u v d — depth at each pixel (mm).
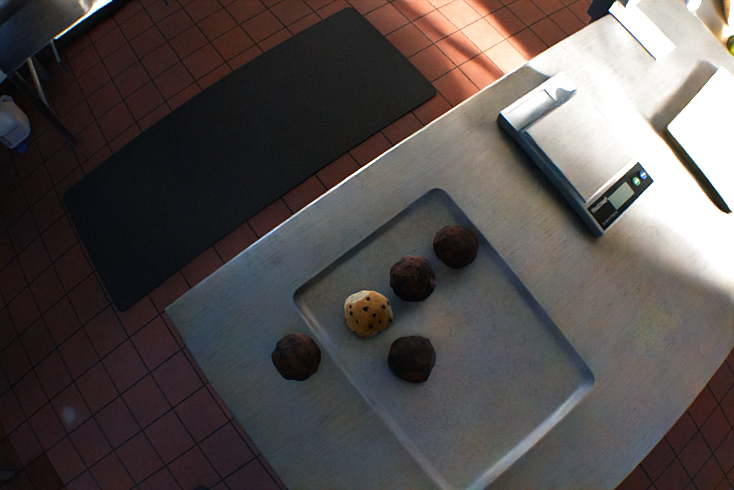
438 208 913
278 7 2127
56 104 1983
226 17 2109
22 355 1686
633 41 1048
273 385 826
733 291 890
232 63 2039
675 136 955
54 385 1664
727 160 949
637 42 1048
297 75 2016
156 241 1817
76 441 1613
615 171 899
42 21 1299
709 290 889
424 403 824
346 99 1990
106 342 1720
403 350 774
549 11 2180
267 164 1907
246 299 862
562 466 798
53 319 1731
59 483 1561
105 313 1748
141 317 1750
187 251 1811
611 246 906
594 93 997
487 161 942
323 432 808
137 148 1916
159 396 1679
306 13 2119
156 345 1726
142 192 1867
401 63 2045
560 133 915
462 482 790
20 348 1692
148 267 1791
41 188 1873
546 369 843
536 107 940
